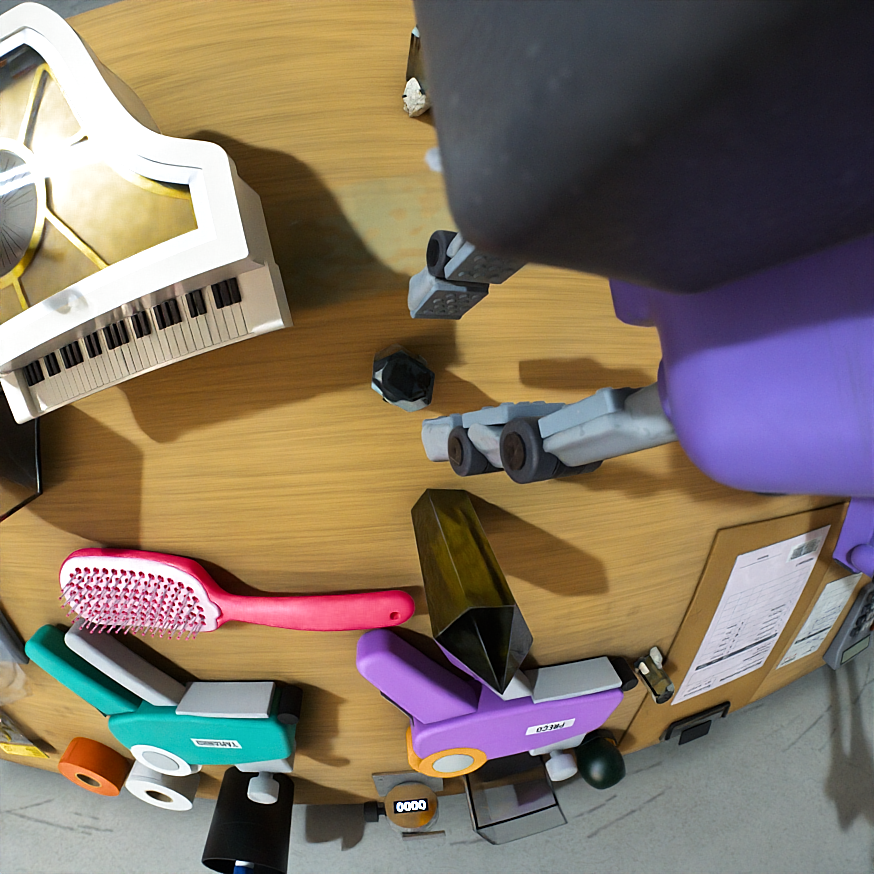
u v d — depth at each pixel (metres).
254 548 0.215
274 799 0.234
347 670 0.259
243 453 0.194
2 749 0.294
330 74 0.132
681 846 0.267
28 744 0.269
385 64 0.133
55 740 0.284
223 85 0.127
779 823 0.253
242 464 0.196
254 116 0.136
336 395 0.189
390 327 0.181
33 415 0.124
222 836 0.230
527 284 0.180
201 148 0.082
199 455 0.192
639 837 0.290
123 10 0.101
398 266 0.171
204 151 0.082
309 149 0.146
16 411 0.121
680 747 0.383
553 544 0.236
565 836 0.309
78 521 0.196
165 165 0.082
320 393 0.188
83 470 0.186
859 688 0.368
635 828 0.300
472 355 0.190
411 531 0.221
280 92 0.133
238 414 0.187
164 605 0.204
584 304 0.186
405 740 0.302
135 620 0.208
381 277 0.172
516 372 0.195
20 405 0.120
